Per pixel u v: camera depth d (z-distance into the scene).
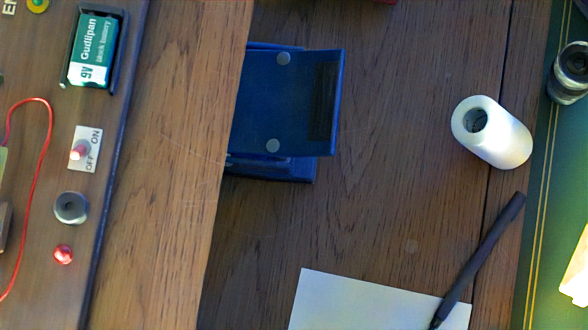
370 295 1.187
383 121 1.223
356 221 1.203
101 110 0.942
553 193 1.207
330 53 1.162
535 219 1.202
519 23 1.243
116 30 0.941
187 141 0.955
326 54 1.164
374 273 1.192
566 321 1.182
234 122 1.176
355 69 1.234
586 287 1.115
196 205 0.945
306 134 1.153
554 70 1.169
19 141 0.937
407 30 1.242
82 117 0.941
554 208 1.204
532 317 1.182
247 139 1.169
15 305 0.912
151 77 0.966
